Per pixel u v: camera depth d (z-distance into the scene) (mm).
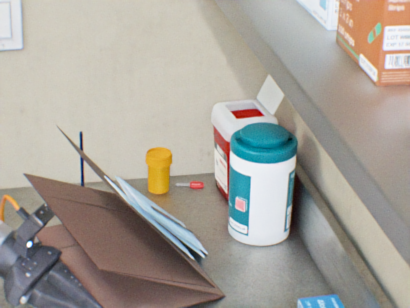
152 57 1821
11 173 1863
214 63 1853
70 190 1671
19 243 1374
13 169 1860
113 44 1794
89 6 1753
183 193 1837
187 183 1866
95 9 1757
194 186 1856
